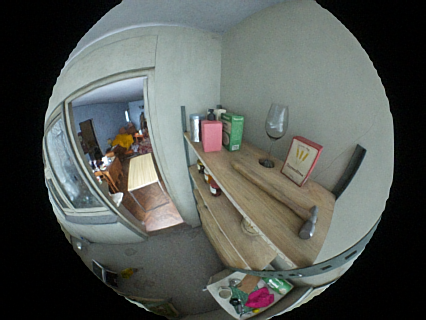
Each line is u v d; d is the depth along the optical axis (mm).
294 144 252
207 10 203
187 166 807
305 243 96
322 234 94
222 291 245
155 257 783
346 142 146
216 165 351
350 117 119
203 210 762
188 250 1031
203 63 545
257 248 284
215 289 267
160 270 610
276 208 190
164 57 407
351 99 98
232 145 434
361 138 93
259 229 153
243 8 173
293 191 230
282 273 79
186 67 509
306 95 236
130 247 754
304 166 225
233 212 472
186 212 1122
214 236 765
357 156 109
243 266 347
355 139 114
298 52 184
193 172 766
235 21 298
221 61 584
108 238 554
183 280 557
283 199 191
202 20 292
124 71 323
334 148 187
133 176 1451
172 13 180
